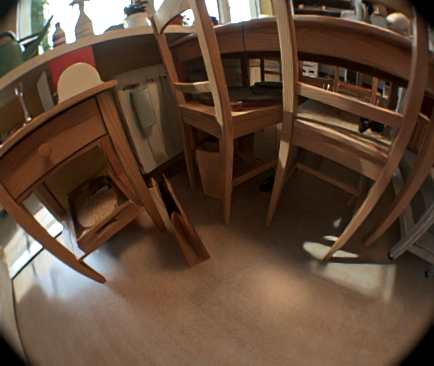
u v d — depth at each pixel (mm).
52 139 238
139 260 564
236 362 244
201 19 227
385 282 277
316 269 445
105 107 320
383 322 158
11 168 157
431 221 154
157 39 410
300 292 397
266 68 1416
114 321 343
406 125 135
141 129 726
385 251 375
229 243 603
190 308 410
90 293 417
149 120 702
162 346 293
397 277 256
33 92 301
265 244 576
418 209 276
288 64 274
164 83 714
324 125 326
